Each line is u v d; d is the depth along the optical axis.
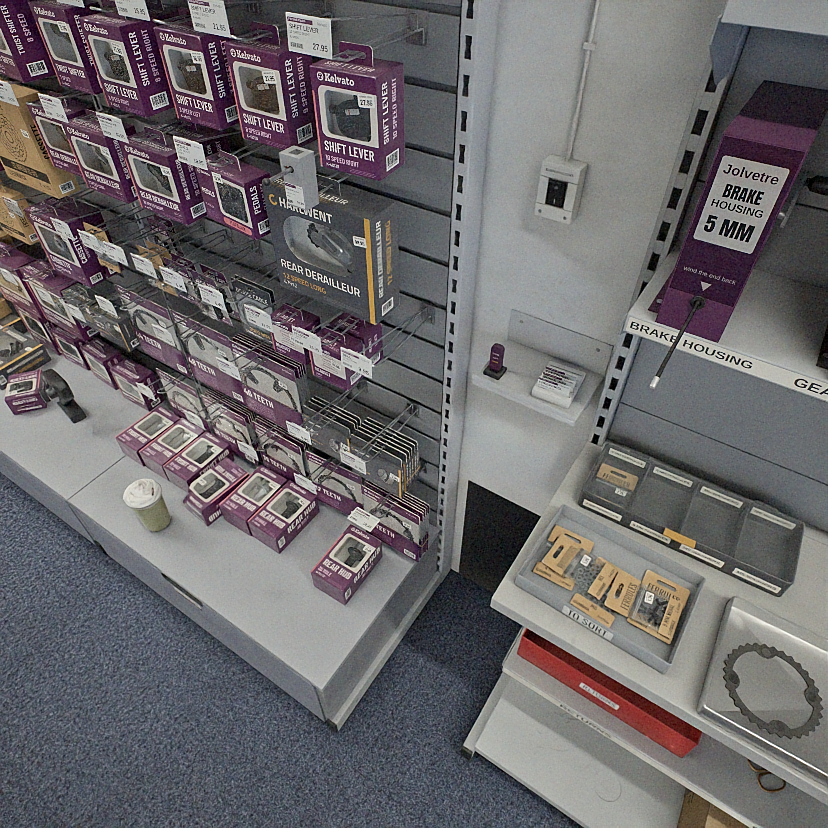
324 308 1.395
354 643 1.483
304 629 1.508
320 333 1.187
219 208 1.080
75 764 1.577
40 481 1.858
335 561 1.557
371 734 1.628
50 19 1.038
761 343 0.722
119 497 1.798
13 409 2.027
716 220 0.638
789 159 0.568
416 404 1.417
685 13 0.736
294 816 1.495
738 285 0.666
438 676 1.737
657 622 0.901
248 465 1.886
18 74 1.145
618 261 0.985
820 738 0.801
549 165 0.915
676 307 0.724
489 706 1.608
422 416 1.436
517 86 0.905
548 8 0.817
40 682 1.726
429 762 1.580
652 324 0.753
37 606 1.890
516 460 1.448
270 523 1.640
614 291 1.022
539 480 1.445
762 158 0.580
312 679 1.421
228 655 1.780
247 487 1.773
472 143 0.933
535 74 0.879
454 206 1.017
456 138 0.937
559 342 1.151
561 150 0.926
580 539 1.014
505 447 1.441
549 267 1.066
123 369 2.006
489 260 1.131
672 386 1.033
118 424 2.012
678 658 0.880
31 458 1.907
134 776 1.557
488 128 0.958
